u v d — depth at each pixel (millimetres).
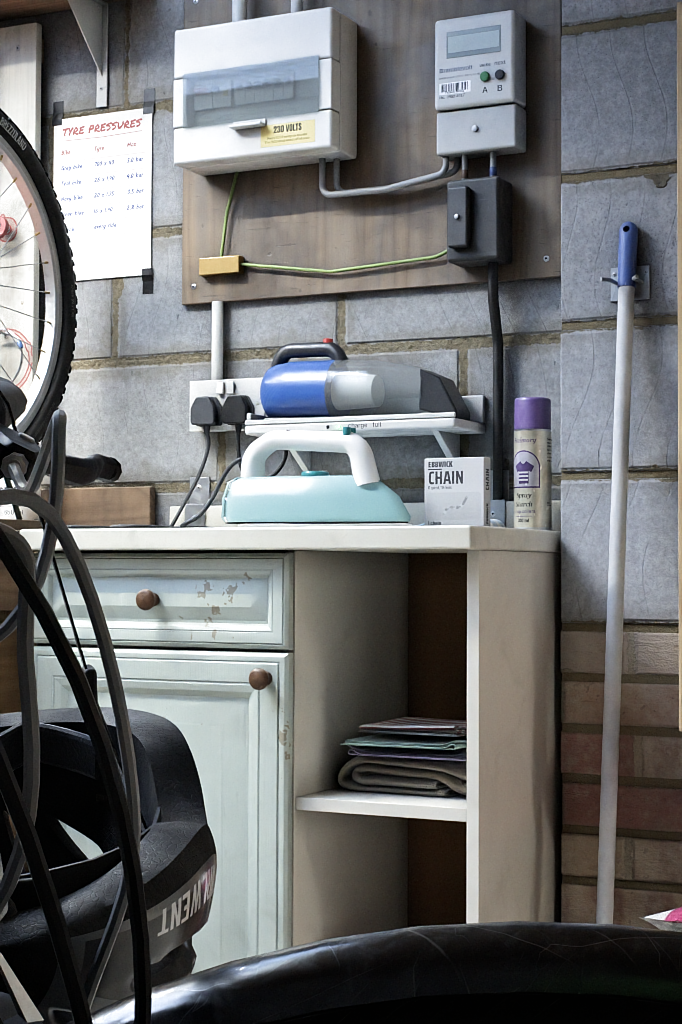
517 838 2501
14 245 3197
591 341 2633
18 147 2934
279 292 2980
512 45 2746
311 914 2540
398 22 2898
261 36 2901
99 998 691
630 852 2578
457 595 2820
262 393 2874
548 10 2782
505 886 2457
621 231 2596
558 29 2773
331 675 2608
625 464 2543
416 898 2832
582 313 2643
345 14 2943
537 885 2572
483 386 2822
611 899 2456
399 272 2881
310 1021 600
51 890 474
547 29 2782
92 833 891
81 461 815
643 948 584
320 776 2571
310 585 2551
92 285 3166
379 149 2906
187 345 3072
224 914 2522
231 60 2925
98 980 674
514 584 2504
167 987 608
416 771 2528
